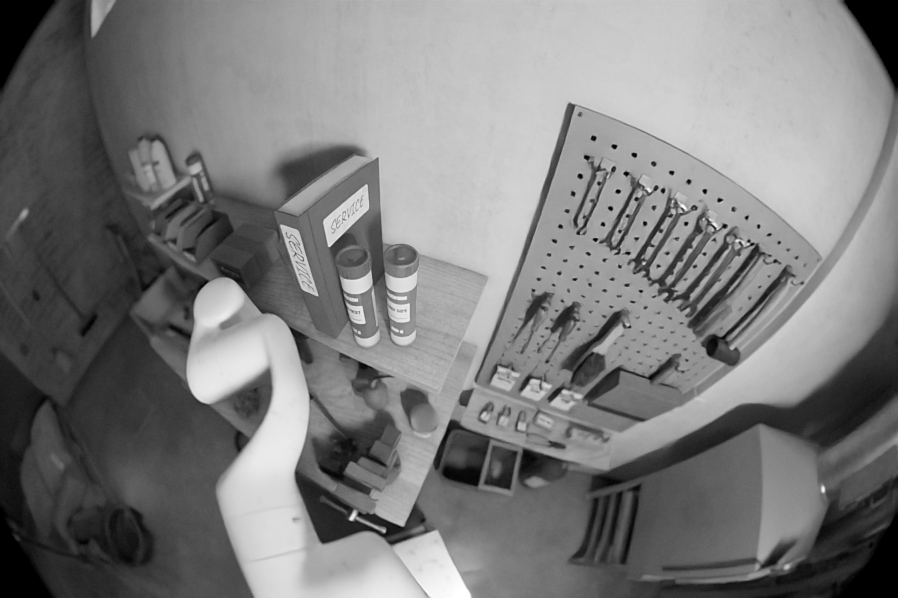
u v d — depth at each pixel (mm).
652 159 396
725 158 337
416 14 368
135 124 801
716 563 399
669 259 504
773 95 205
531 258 646
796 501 282
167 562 771
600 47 319
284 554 160
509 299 791
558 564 1197
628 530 980
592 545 1149
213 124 686
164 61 509
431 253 777
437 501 1430
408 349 602
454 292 713
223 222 730
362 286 462
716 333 559
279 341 276
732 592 478
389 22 389
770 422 682
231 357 256
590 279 622
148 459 1170
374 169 507
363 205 522
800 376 497
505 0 313
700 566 449
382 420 853
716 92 272
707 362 629
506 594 1085
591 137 436
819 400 487
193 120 694
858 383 322
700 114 314
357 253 451
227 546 1016
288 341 294
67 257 1032
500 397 1191
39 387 718
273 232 685
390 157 612
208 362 248
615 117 393
